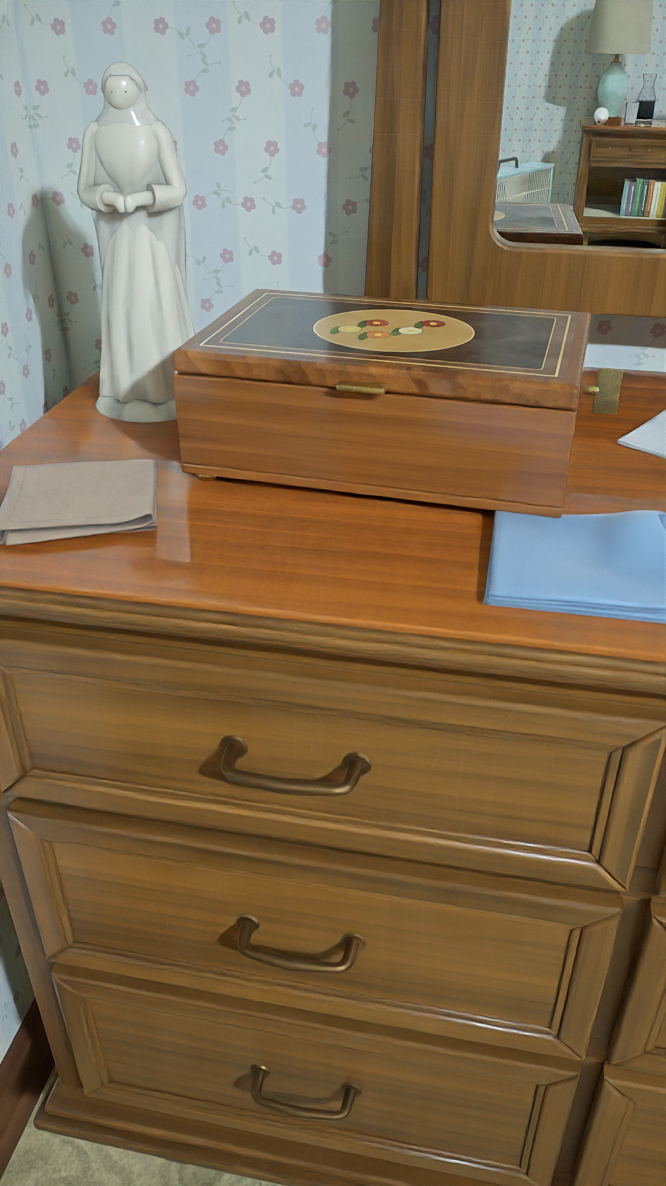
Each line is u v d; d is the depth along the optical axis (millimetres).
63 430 768
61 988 824
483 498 625
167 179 717
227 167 891
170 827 695
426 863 667
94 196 709
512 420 590
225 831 693
